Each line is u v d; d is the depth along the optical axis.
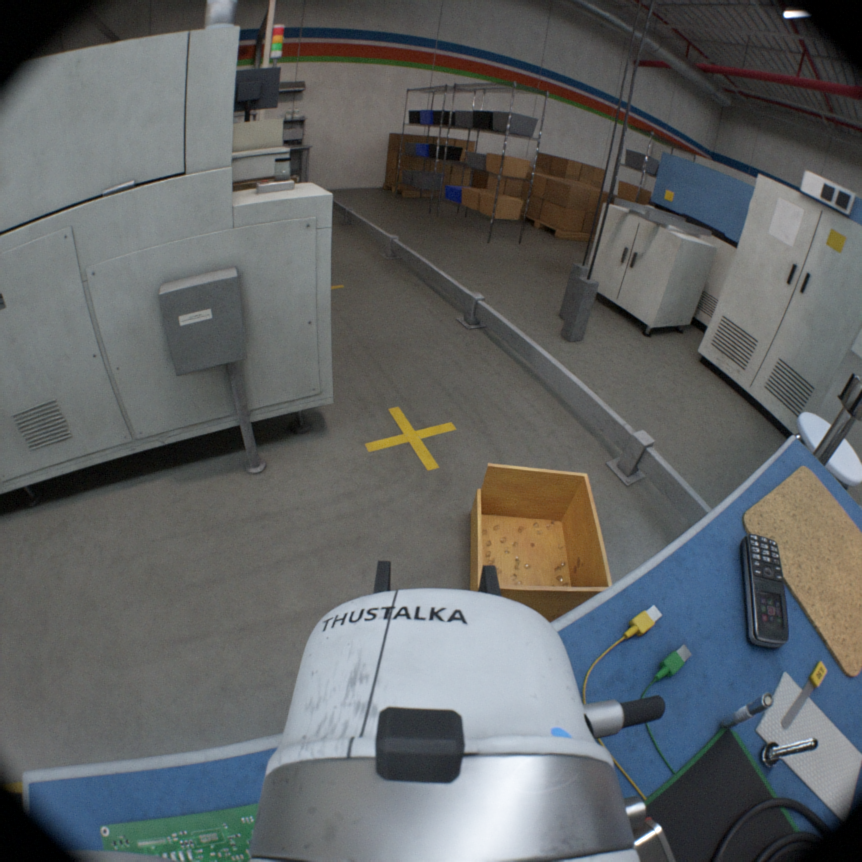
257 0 3.164
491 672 0.078
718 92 5.105
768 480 0.433
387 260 3.390
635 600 0.300
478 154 3.811
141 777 0.143
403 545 1.360
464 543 1.393
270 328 1.251
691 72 4.634
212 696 0.864
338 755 0.050
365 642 0.086
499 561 1.334
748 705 0.188
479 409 1.951
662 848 0.088
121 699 0.756
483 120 3.544
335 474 1.554
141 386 1.117
